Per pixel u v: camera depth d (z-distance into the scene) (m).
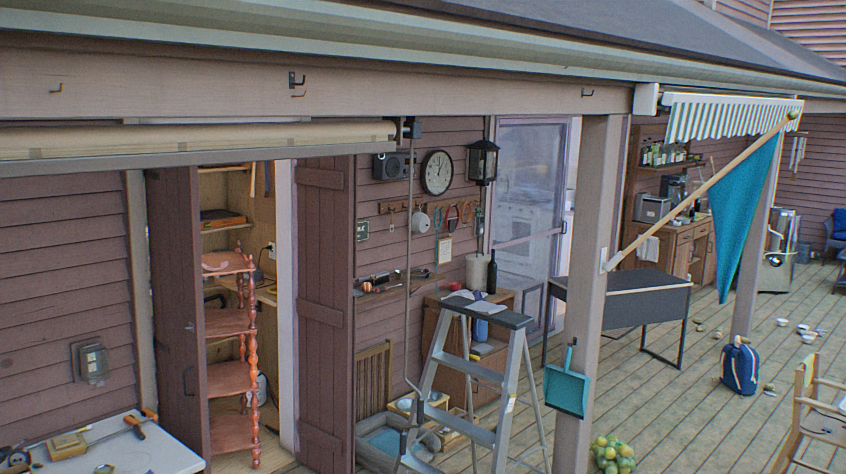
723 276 2.731
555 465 3.357
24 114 1.146
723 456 4.044
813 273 8.518
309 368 3.625
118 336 2.907
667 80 3.041
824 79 5.937
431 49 1.753
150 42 1.263
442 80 1.986
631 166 6.676
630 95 3.016
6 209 2.486
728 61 3.797
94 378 2.861
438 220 4.520
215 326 3.595
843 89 6.288
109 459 2.516
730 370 4.996
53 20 1.058
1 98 1.115
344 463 3.565
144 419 2.826
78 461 2.496
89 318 2.797
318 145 1.705
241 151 1.530
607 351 5.669
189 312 2.731
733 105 3.596
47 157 1.224
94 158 1.280
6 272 2.517
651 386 5.004
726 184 2.663
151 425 2.778
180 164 1.419
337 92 1.680
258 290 4.097
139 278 2.901
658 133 7.247
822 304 7.201
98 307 2.824
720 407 4.694
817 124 9.265
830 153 9.210
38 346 2.662
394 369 4.415
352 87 1.716
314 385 3.621
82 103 1.216
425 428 3.988
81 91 1.211
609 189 3.017
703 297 7.324
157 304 2.948
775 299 7.331
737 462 3.980
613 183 3.038
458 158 4.554
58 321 2.703
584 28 2.452
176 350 2.873
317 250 3.433
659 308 5.096
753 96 4.136
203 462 2.531
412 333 4.500
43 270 2.616
